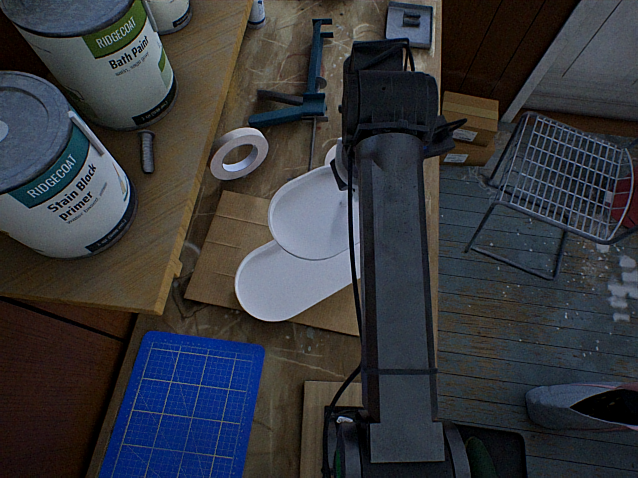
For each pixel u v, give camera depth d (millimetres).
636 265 1808
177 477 629
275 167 868
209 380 687
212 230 797
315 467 635
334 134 911
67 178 294
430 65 1011
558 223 1352
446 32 1679
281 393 687
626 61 1800
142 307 358
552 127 2101
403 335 272
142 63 380
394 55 371
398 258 283
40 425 530
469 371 1587
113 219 361
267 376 697
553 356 1627
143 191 404
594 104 2048
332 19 1060
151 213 395
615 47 1744
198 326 725
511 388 1570
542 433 1511
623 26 1655
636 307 1729
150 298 362
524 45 1694
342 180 470
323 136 908
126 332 726
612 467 1479
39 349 507
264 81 963
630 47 1736
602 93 1979
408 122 300
